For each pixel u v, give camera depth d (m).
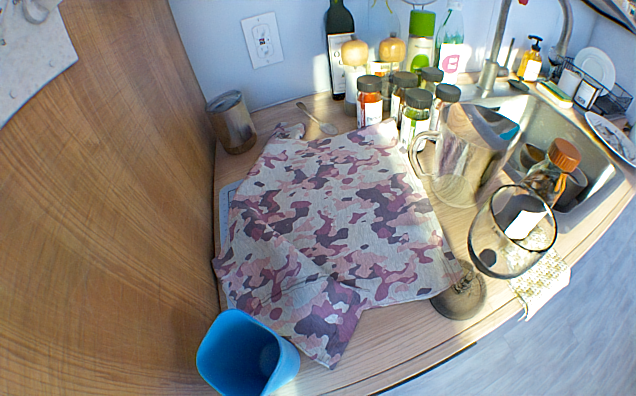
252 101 0.491
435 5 0.424
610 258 1.149
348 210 0.329
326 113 0.478
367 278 0.273
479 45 0.549
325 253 0.292
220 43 0.355
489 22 0.486
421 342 0.233
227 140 0.384
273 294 0.264
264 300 0.261
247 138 0.402
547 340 0.949
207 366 0.146
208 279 0.261
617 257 1.142
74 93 0.079
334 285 0.260
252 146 0.426
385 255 0.291
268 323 0.245
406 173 0.366
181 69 0.306
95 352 0.070
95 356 0.069
